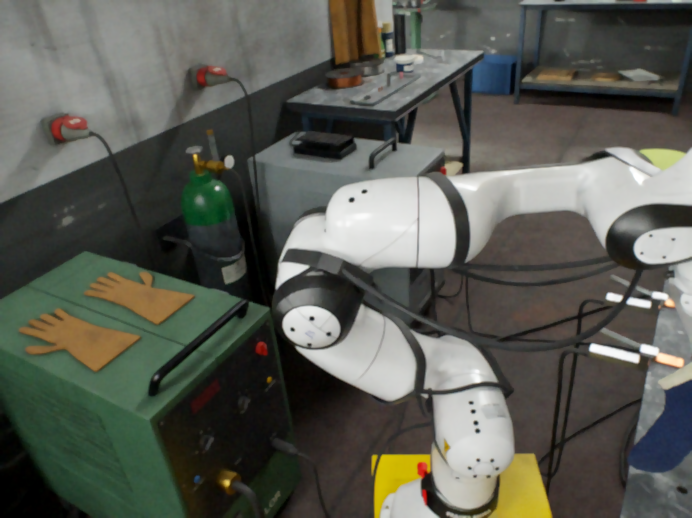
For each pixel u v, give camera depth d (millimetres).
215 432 1356
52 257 1865
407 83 2806
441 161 2298
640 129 4487
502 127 4797
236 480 1406
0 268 1723
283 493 1713
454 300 2747
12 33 1617
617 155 696
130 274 1655
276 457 1633
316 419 2167
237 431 1434
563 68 5477
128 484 1405
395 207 632
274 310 665
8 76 1631
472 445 757
